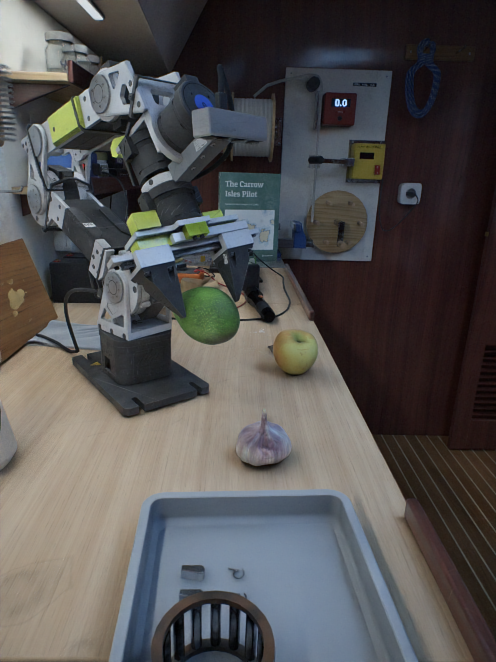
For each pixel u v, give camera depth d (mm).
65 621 323
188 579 354
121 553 382
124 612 297
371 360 2130
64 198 708
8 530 402
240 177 1550
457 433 2098
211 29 1715
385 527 418
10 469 483
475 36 1733
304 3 1693
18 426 564
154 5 1129
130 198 1896
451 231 1954
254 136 494
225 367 752
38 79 863
